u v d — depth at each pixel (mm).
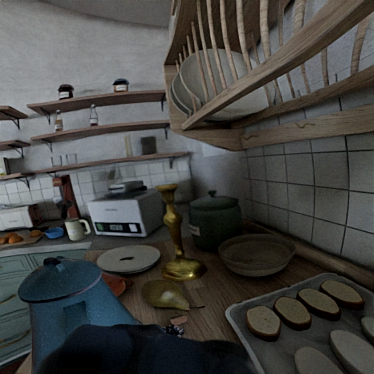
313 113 389
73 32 1106
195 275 473
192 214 624
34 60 1075
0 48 1029
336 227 397
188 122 559
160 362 53
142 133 1384
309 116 404
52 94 1145
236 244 551
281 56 175
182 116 636
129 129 1276
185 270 480
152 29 1232
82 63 1155
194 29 377
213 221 587
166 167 1445
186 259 509
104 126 1105
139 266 533
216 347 56
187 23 378
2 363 831
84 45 1135
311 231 481
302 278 395
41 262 804
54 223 1188
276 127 504
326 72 283
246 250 551
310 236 485
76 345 54
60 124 1079
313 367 190
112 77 1239
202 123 657
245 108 472
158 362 53
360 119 273
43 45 1075
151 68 1299
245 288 400
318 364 193
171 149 1457
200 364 51
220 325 285
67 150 1262
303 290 325
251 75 236
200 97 434
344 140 335
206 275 482
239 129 695
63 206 927
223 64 455
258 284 408
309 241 490
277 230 650
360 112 270
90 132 1163
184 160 1471
